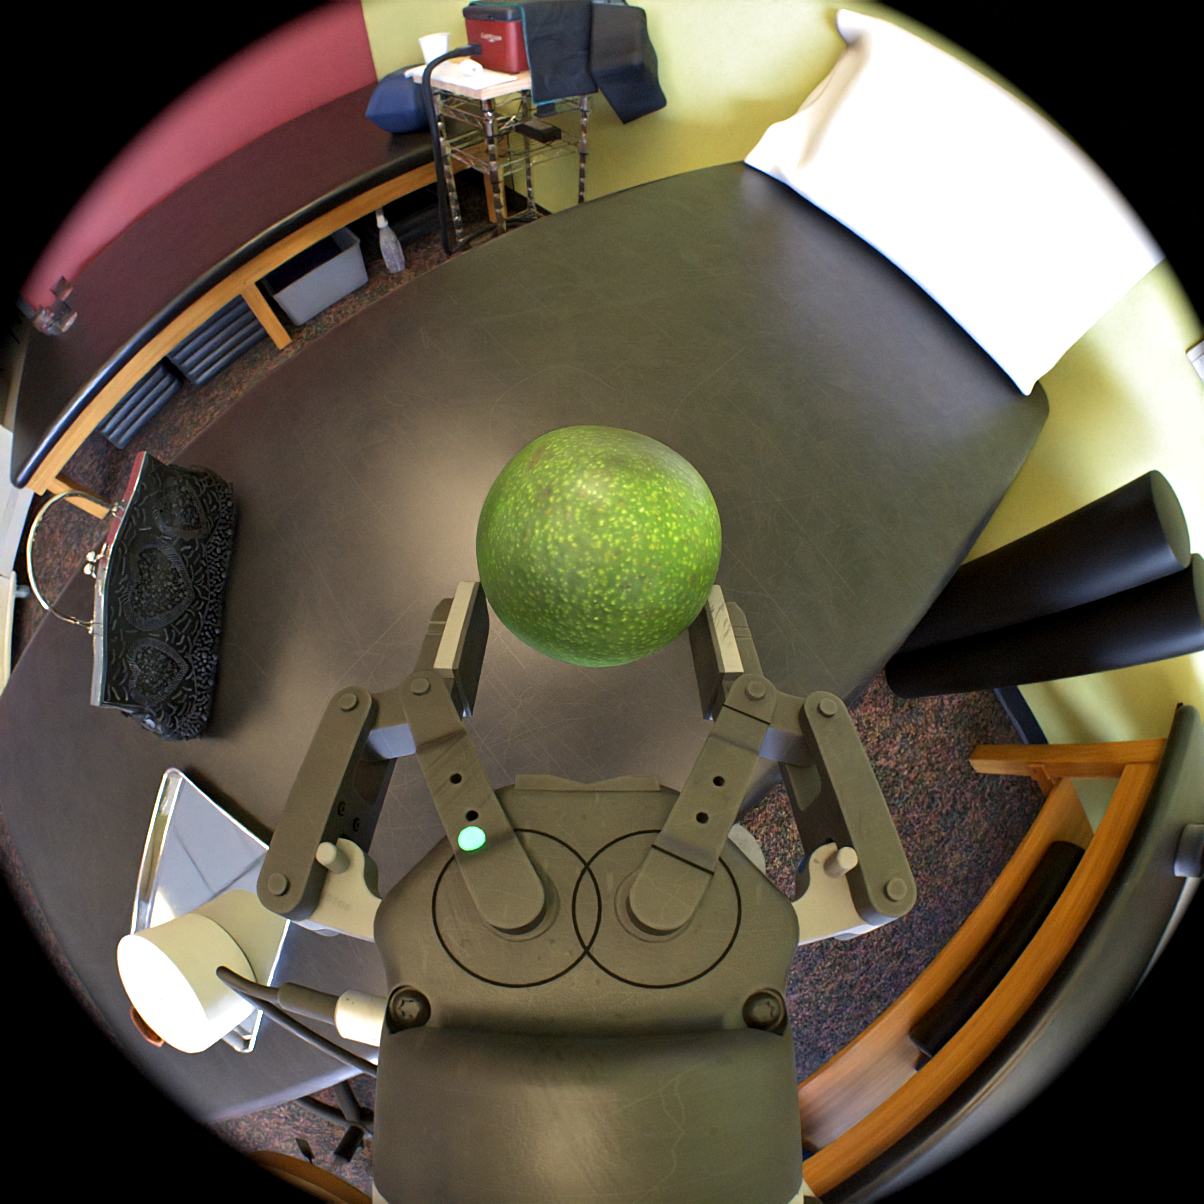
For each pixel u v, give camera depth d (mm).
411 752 119
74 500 1010
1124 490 412
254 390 474
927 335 554
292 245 1040
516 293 515
